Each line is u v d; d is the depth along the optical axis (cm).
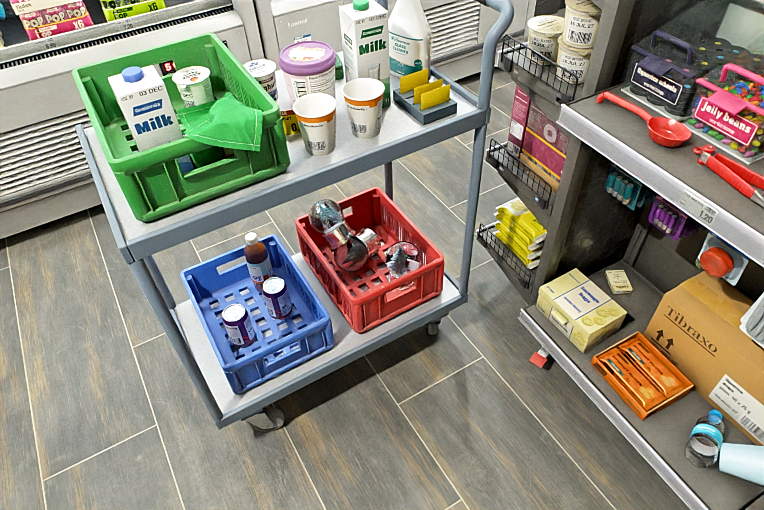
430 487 138.0
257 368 130.3
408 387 157.9
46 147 187.3
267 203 95.4
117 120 111.8
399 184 222.4
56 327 178.3
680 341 126.6
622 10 94.0
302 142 105.9
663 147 91.6
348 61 107.6
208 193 92.9
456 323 173.0
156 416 154.7
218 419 127.7
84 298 186.5
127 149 104.4
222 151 99.2
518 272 156.7
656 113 98.7
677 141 89.1
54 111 180.7
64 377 164.9
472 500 135.5
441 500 135.7
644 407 122.6
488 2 101.9
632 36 100.8
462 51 253.7
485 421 149.8
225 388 135.6
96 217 215.5
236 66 101.9
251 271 148.7
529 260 155.6
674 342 128.4
